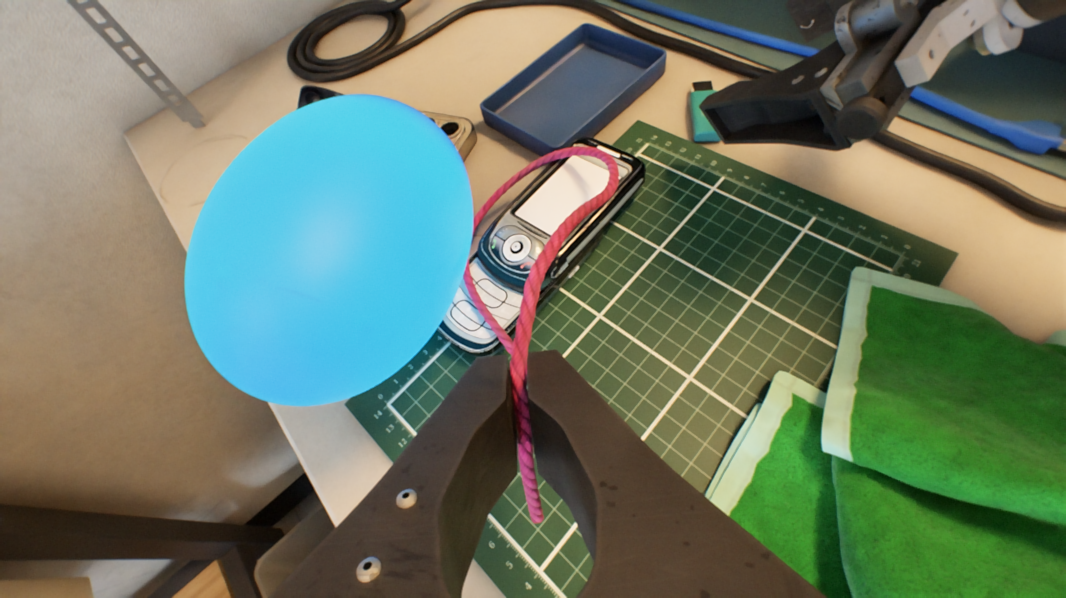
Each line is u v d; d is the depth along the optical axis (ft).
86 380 1.659
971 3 0.461
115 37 1.181
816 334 0.651
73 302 1.480
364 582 0.234
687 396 0.640
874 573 0.445
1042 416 0.478
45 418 1.642
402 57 1.240
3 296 1.349
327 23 1.371
